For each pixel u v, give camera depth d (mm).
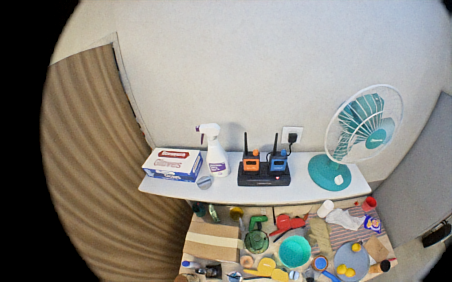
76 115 219
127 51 343
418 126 564
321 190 459
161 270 482
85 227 181
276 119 527
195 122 527
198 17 318
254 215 906
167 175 446
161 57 375
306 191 458
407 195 632
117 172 386
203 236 606
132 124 481
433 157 482
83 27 227
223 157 449
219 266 586
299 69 418
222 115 512
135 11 271
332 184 453
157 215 594
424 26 268
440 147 438
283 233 774
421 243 936
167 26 321
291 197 439
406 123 549
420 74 392
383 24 309
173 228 720
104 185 315
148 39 334
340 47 372
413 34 303
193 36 349
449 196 315
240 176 455
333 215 869
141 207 489
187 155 499
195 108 491
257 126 544
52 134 129
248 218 885
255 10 317
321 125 547
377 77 422
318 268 565
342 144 392
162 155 487
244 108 497
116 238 298
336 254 647
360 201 960
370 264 538
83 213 195
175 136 567
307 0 297
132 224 407
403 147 660
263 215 889
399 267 815
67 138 185
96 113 299
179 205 840
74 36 227
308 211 929
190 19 319
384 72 408
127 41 323
